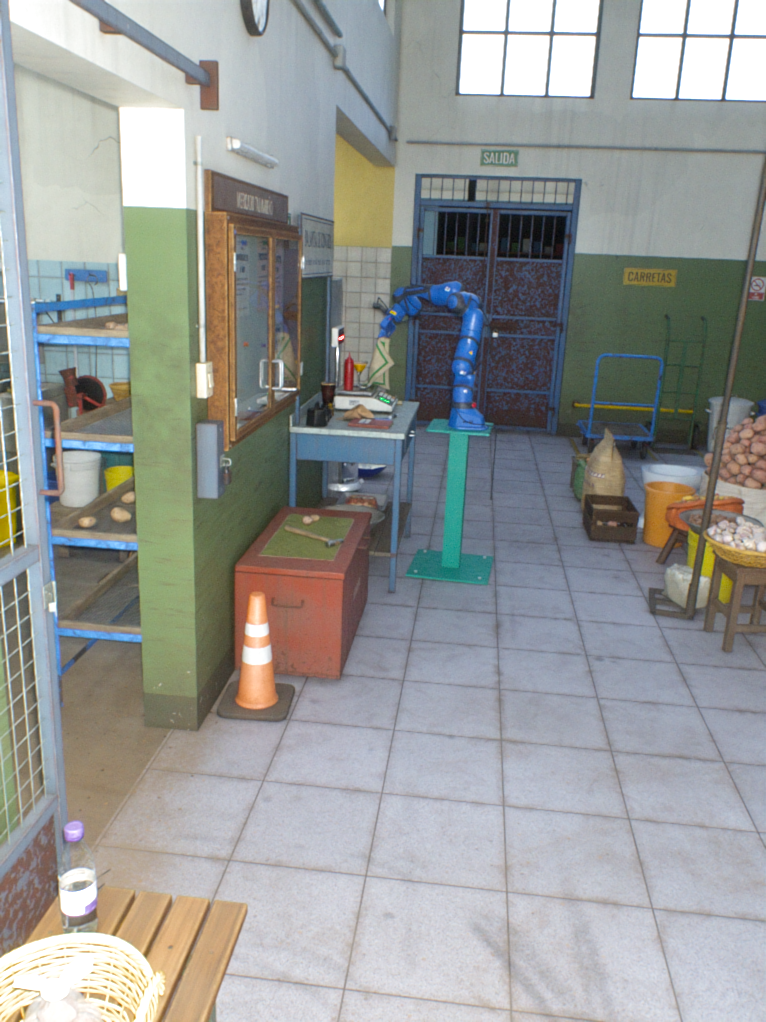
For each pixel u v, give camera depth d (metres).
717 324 8.413
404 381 8.918
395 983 2.091
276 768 2.944
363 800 2.790
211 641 3.246
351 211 8.515
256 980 2.083
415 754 3.062
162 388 2.806
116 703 3.319
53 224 5.195
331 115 4.893
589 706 3.447
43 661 1.800
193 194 2.698
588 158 8.137
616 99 7.972
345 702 3.399
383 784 2.880
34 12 1.705
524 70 8.081
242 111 3.159
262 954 2.161
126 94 2.359
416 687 3.541
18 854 1.733
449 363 8.847
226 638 3.454
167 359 2.777
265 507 3.964
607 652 3.938
